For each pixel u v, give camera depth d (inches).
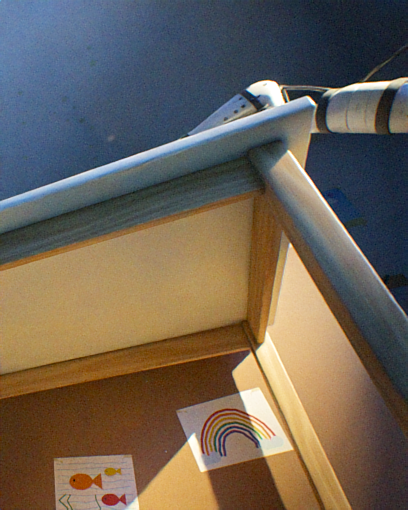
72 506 42.80
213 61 110.82
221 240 30.90
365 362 17.45
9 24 99.86
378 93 29.71
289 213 20.86
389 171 121.70
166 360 43.51
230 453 39.94
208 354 42.23
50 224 27.23
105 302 37.41
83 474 43.96
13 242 27.67
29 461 46.80
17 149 130.40
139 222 24.61
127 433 44.39
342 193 123.66
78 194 26.00
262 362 39.51
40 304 36.95
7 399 51.72
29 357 46.49
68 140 128.84
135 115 123.00
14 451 48.04
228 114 37.93
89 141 129.66
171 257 32.29
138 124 125.67
